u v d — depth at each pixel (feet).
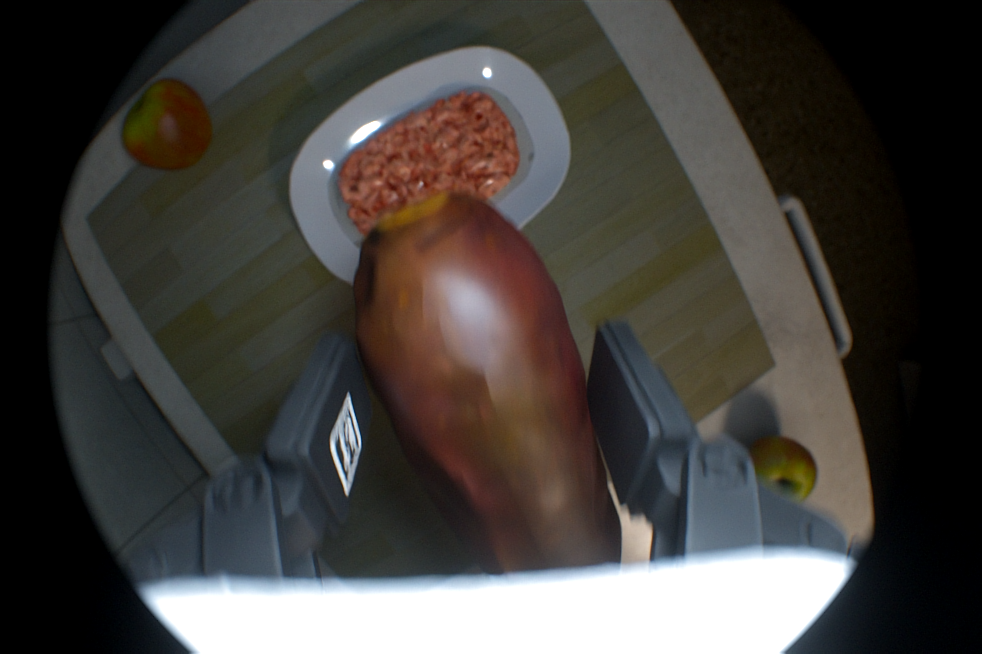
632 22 1.079
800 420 1.312
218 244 1.070
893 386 4.652
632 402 0.262
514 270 0.283
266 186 1.060
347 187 1.009
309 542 0.241
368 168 1.002
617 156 1.128
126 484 1.138
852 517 1.417
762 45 3.869
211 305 1.091
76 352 1.195
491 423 0.272
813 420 1.318
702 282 1.202
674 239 1.176
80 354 1.211
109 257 1.042
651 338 1.213
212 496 0.204
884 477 4.887
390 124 1.032
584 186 1.133
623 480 0.283
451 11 1.033
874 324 4.474
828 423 1.327
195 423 1.137
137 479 1.194
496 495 0.298
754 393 1.277
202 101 0.929
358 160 1.004
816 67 3.948
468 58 0.992
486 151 1.028
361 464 1.193
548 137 1.048
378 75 1.044
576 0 1.054
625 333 0.310
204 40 0.984
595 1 1.062
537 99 1.026
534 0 1.046
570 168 1.122
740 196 1.179
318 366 0.285
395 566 1.252
